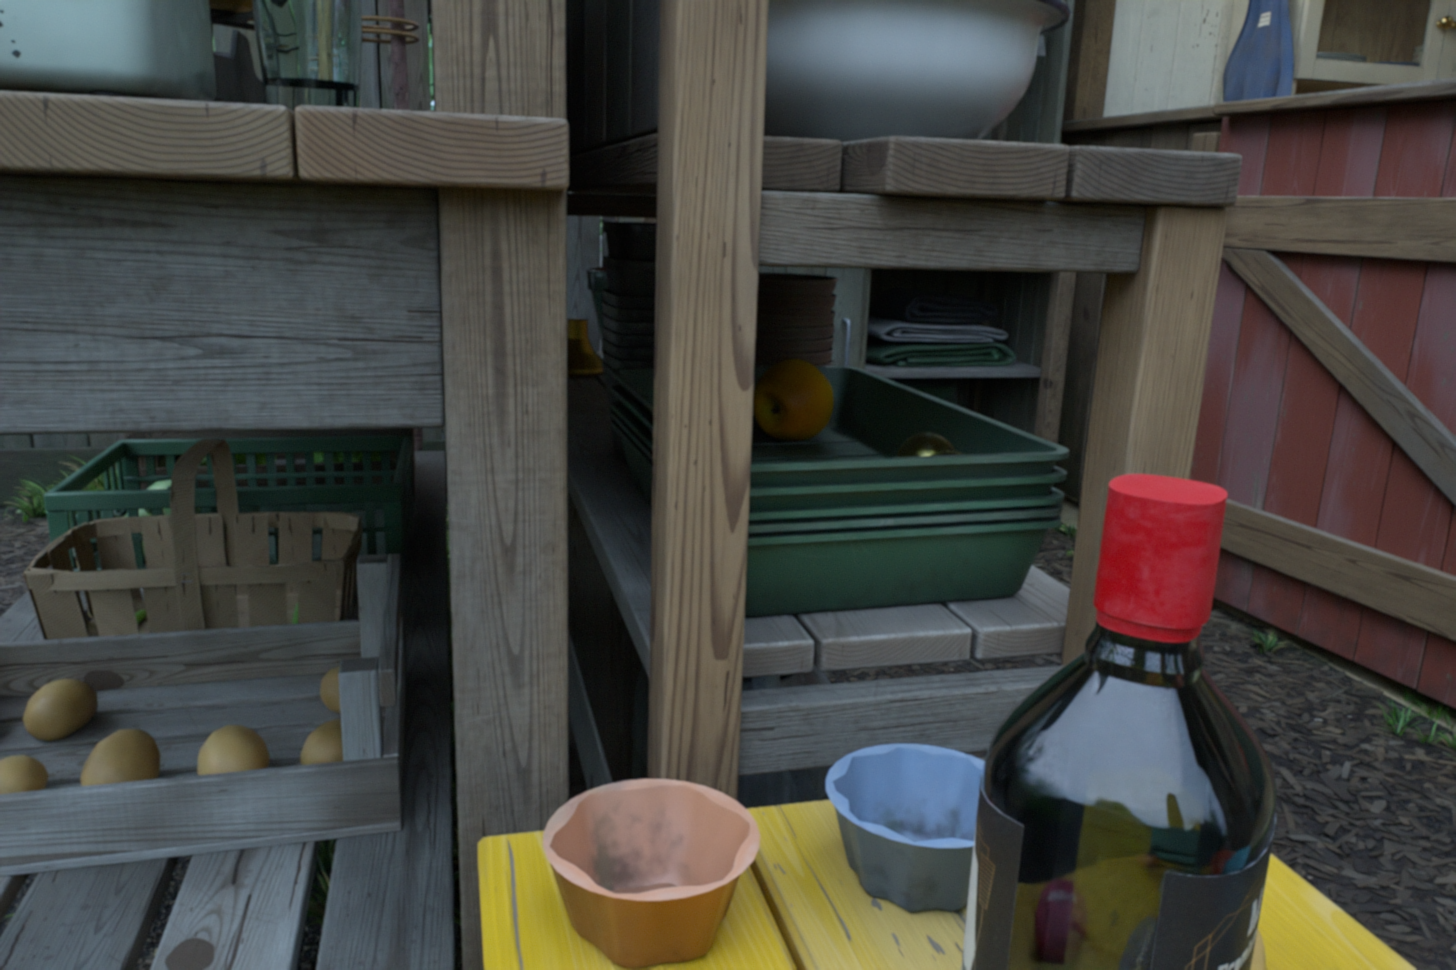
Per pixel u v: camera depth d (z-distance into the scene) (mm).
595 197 1825
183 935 714
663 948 444
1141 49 3003
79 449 2748
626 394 949
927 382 2966
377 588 1052
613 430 1106
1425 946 1264
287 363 526
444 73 500
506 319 534
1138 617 333
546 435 553
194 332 512
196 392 519
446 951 708
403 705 987
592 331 3010
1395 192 1863
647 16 596
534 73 510
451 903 757
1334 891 1359
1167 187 585
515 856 522
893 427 945
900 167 546
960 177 555
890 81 651
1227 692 1926
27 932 712
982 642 693
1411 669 1884
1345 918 497
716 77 521
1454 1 2871
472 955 617
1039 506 717
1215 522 324
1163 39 3011
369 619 1057
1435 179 1795
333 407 536
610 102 733
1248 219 2132
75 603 1092
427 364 542
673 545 575
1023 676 677
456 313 528
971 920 367
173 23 571
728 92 524
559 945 461
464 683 575
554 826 469
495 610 570
